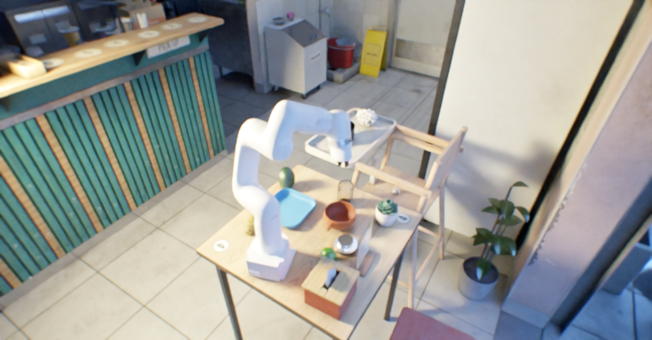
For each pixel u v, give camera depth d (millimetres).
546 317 1770
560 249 1546
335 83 4080
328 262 1118
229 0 3507
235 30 3624
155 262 2100
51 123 1746
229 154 2960
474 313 1882
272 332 1782
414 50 4214
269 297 1133
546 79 1569
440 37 3988
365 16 4183
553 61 1521
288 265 1208
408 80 4182
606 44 1400
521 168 1835
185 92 2358
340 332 1035
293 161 2901
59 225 1960
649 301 1958
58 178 1857
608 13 1350
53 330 1769
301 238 1310
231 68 3940
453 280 2039
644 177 1240
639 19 1289
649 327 1839
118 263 2089
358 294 1133
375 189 1811
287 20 3608
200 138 2617
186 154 2541
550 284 1665
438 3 3819
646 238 1864
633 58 1151
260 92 3861
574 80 1517
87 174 1992
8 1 3623
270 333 1777
